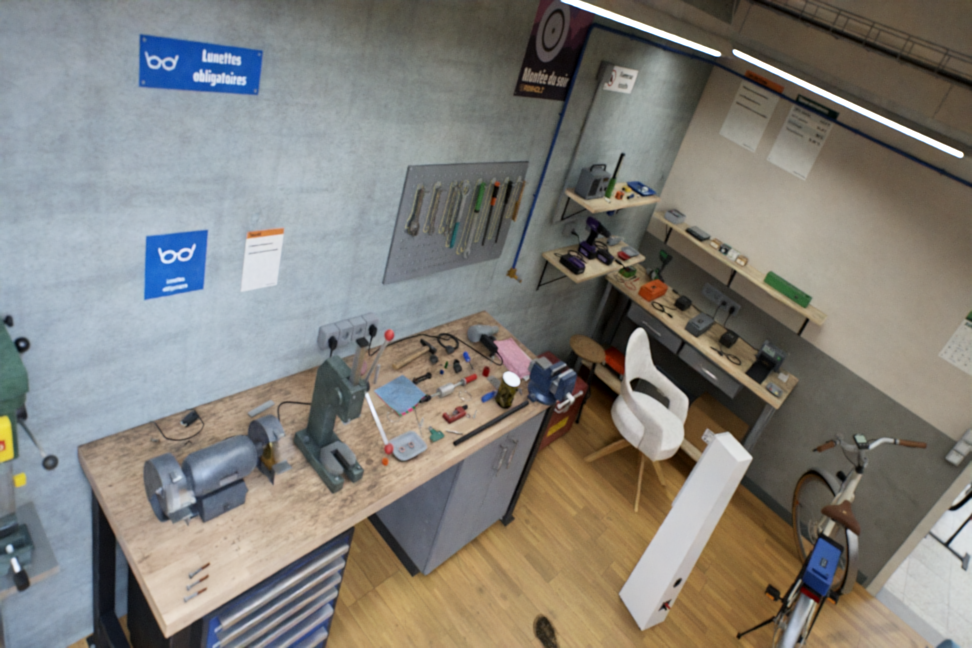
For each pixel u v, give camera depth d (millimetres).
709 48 1848
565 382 2963
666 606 3324
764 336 4533
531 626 3151
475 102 2651
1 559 1487
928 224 3768
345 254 2493
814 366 4334
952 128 2875
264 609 2008
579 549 3686
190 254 1949
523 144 3084
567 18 2854
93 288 1766
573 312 4679
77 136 1549
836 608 4076
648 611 3305
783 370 4449
